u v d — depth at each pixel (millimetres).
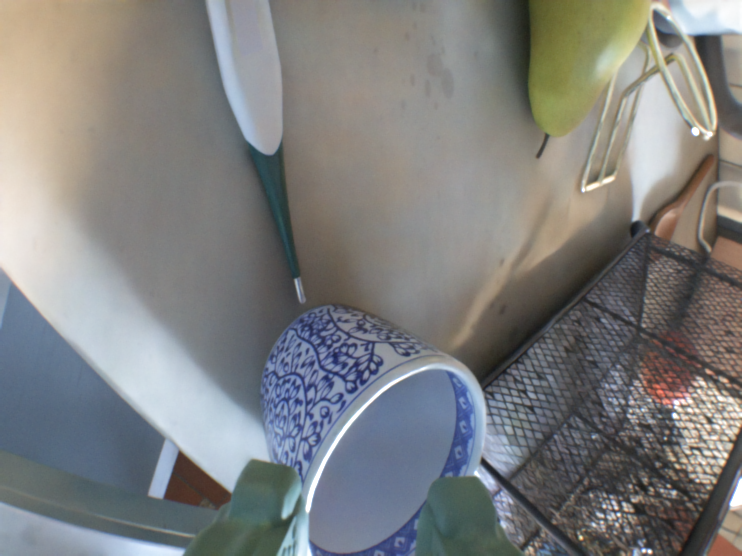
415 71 189
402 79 187
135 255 144
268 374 175
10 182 114
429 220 215
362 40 172
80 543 253
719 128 449
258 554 80
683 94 363
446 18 191
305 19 157
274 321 182
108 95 126
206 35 139
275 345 183
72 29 114
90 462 753
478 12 200
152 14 127
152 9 127
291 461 136
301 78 162
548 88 206
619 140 303
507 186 241
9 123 110
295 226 177
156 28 129
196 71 141
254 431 190
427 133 201
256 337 179
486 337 264
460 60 201
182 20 133
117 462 786
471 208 229
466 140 216
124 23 123
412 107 193
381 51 178
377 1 171
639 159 330
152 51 131
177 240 152
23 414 657
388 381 132
